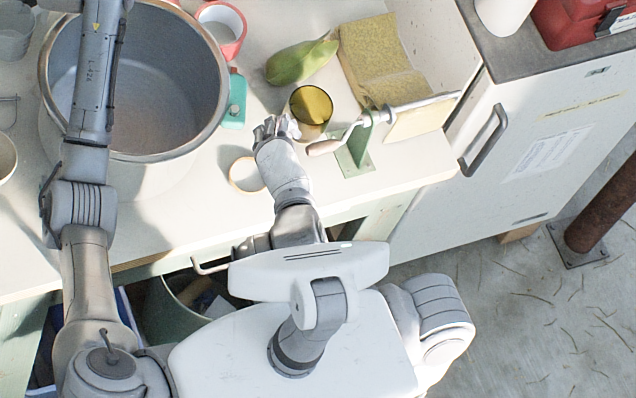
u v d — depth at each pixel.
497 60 2.933
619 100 3.262
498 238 3.945
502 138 3.195
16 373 3.106
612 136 3.446
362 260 2.074
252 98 2.906
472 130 3.091
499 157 3.288
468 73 3.005
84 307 2.286
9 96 2.783
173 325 3.440
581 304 3.936
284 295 2.048
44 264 2.684
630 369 3.893
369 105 2.918
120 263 2.717
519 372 3.822
